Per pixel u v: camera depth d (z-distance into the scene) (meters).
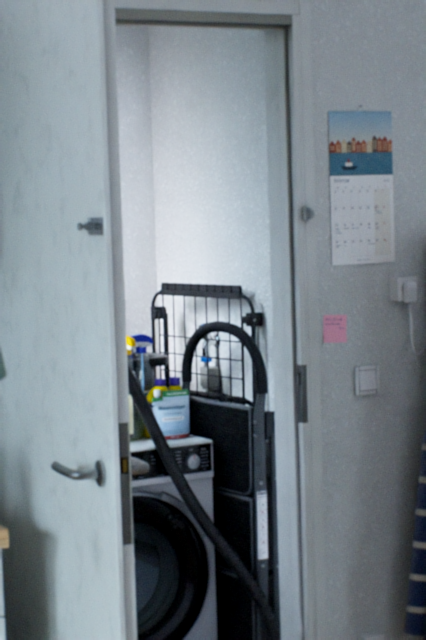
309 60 4.099
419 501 4.197
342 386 4.223
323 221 4.165
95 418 2.917
